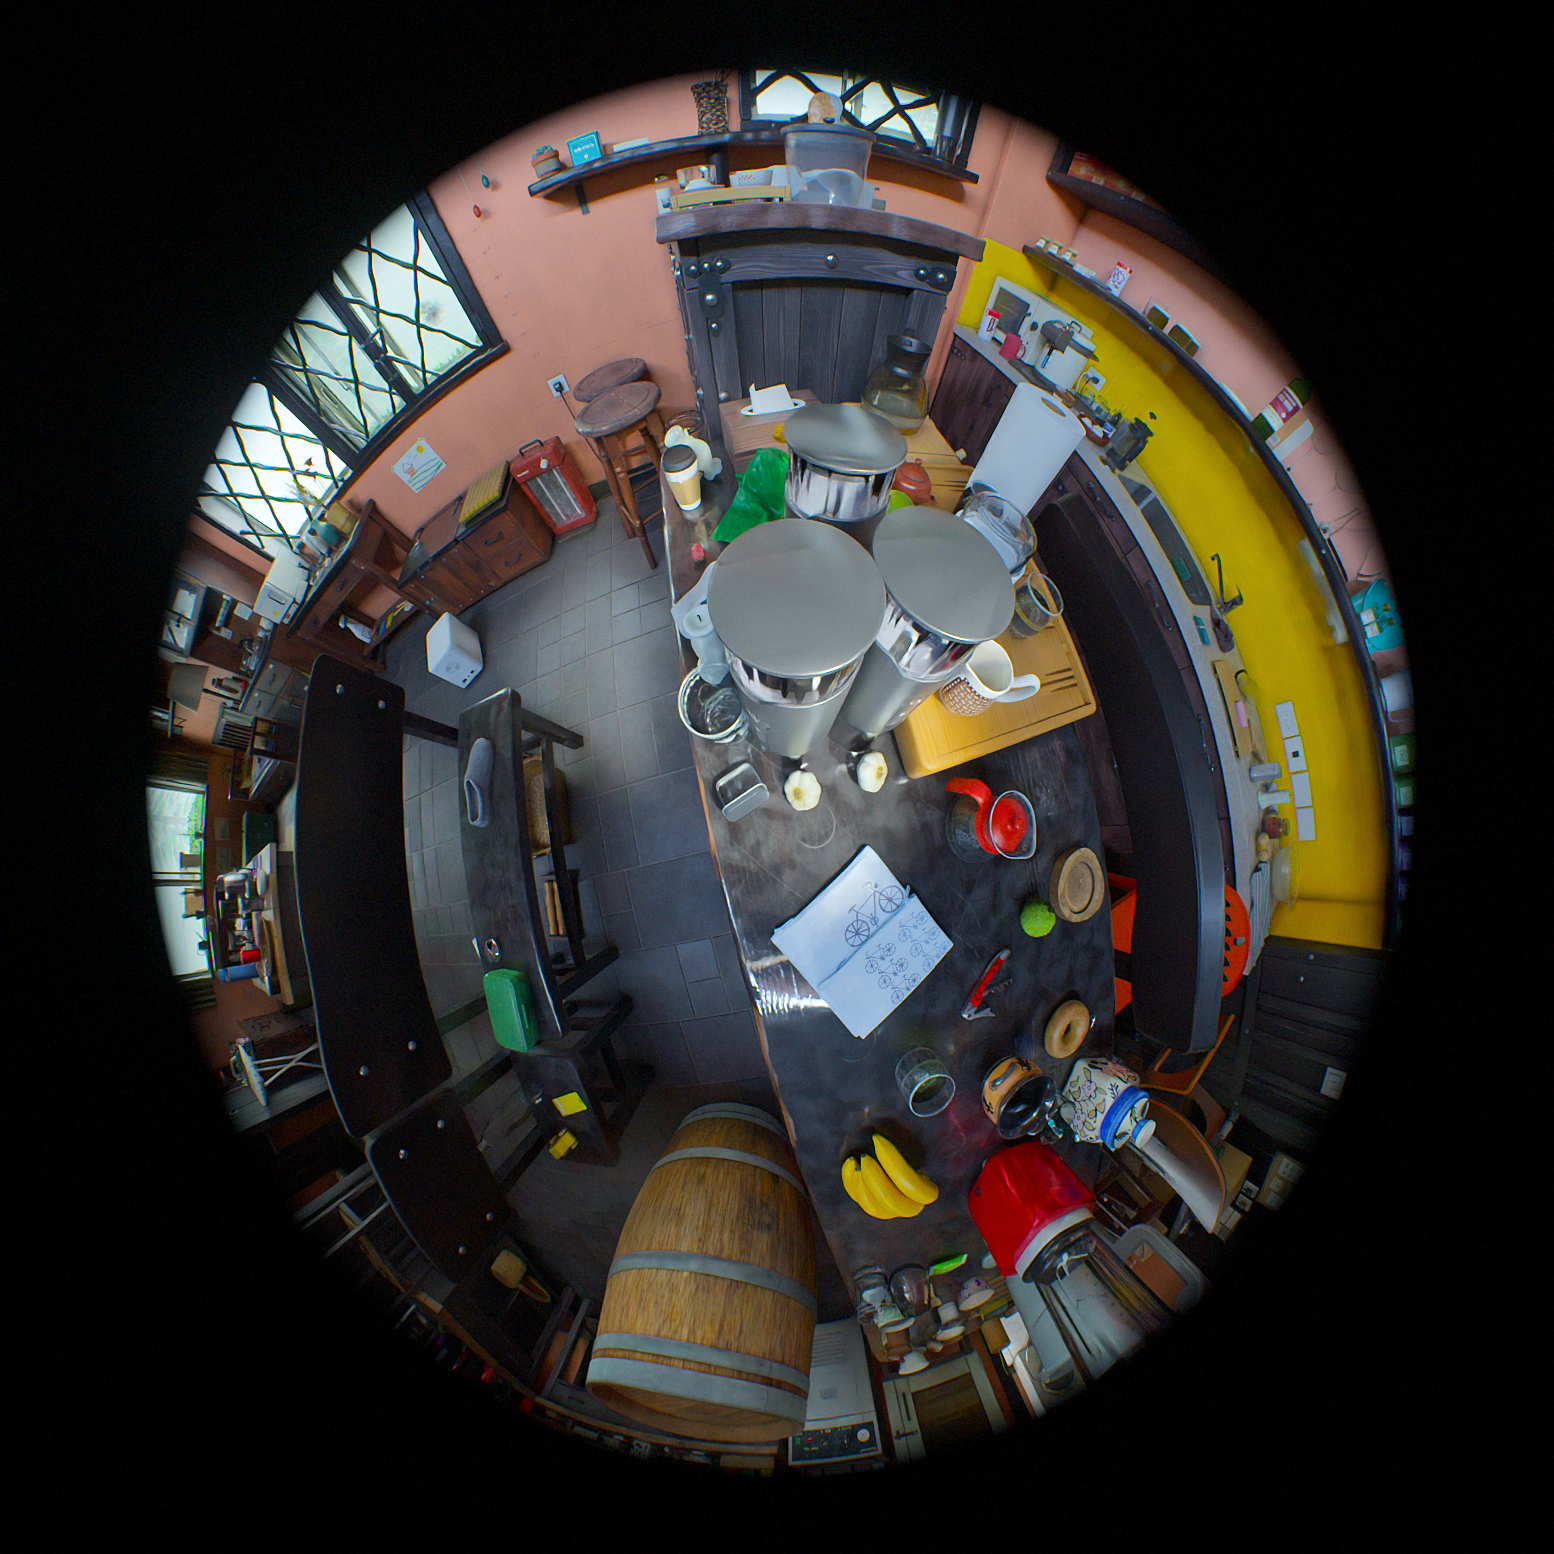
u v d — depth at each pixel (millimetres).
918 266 226
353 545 591
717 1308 241
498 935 660
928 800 428
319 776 287
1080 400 595
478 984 1031
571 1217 803
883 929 388
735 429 426
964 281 551
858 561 161
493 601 1332
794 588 158
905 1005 385
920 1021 380
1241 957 328
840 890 399
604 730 1209
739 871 415
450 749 1204
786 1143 864
